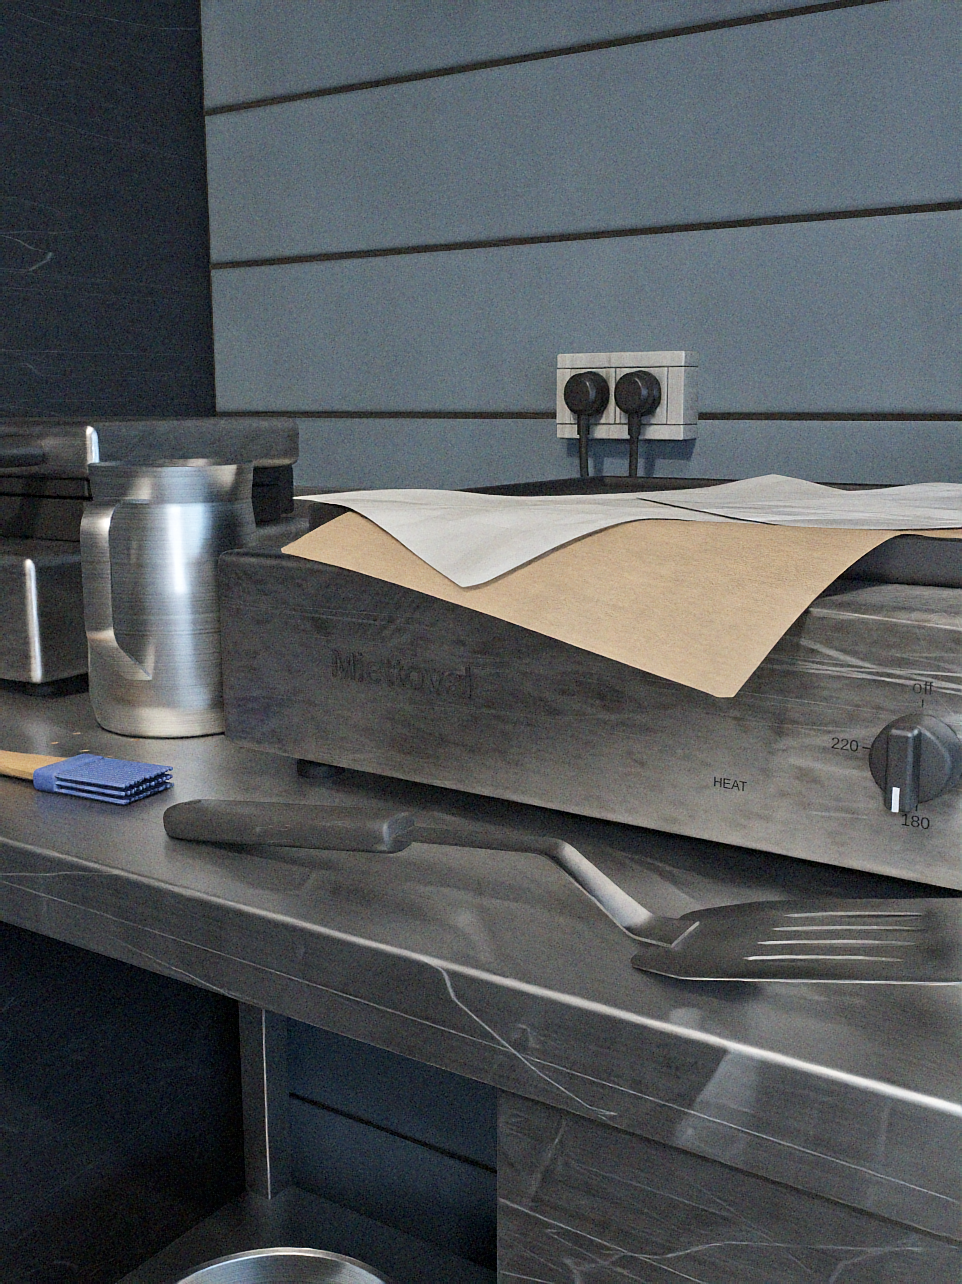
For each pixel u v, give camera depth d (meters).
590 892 0.459
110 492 0.714
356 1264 1.159
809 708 0.478
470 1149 1.357
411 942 0.453
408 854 0.541
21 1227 1.290
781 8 1.009
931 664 0.450
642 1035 0.398
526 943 0.452
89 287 1.251
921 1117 0.353
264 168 1.314
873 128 0.985
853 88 0.989
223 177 1.345
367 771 0.608
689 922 0.458
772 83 1.022
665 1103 0.397
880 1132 0.360
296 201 1.298
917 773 0.440
